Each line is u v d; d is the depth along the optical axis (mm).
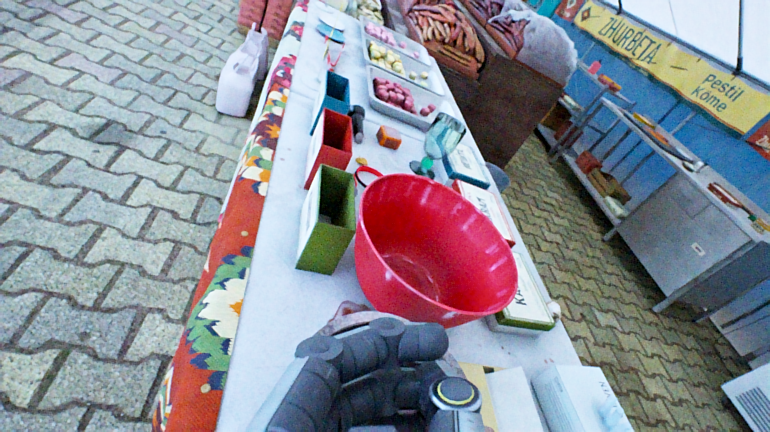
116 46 1947
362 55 1455
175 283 1228
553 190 3618
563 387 601
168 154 1600
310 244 556
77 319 1026
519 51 2171
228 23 2777
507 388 549
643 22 4507
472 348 650
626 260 3272
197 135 1769
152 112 1733
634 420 1844
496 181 2627
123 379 981
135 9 2293
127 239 1251
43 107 1461
